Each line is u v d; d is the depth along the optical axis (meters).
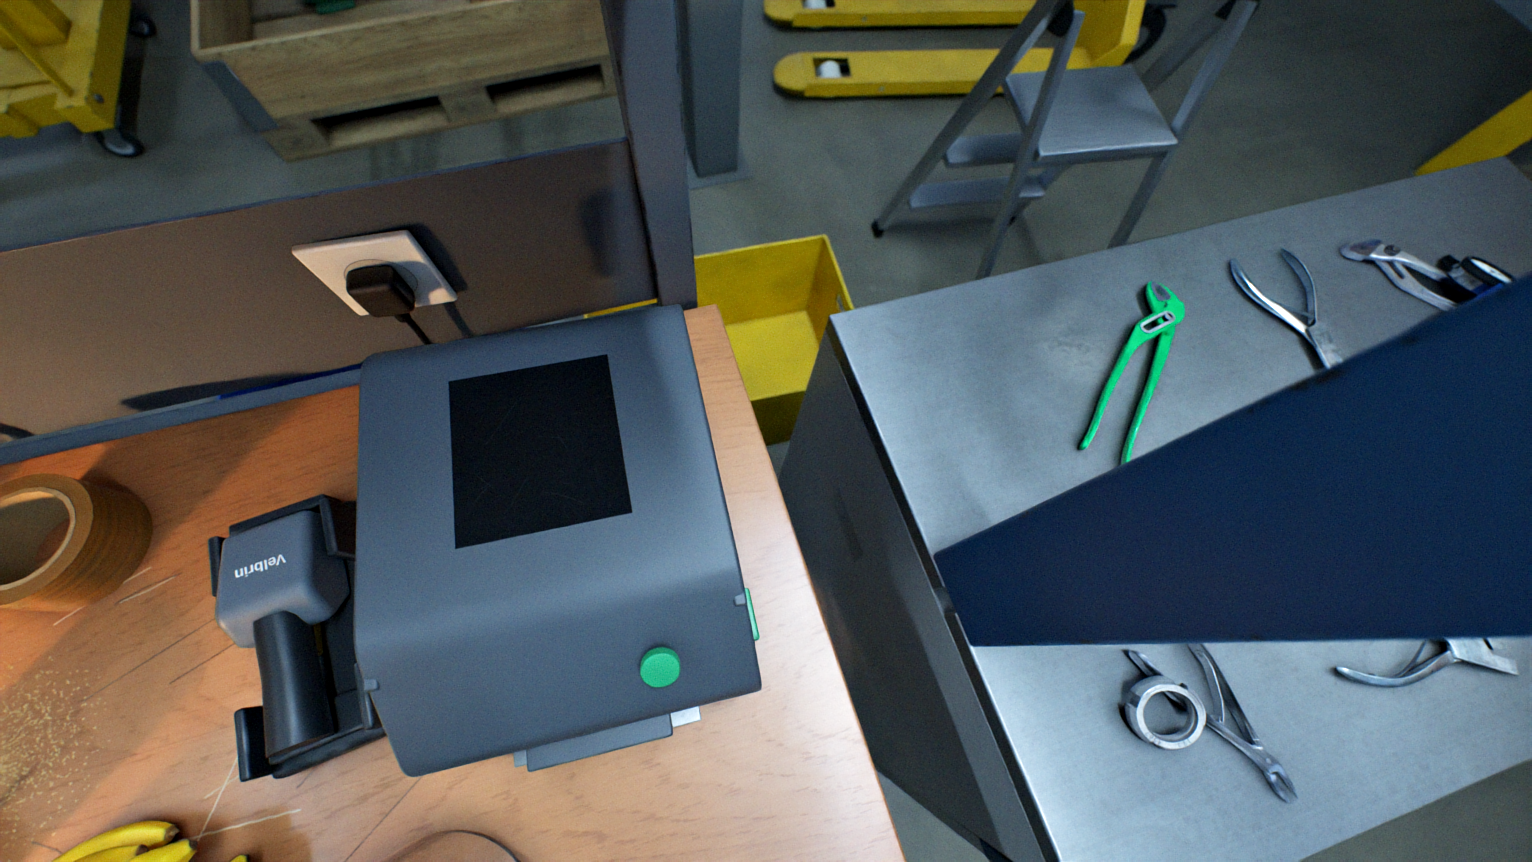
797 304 1.599
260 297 0.444
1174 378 0.609
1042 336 0.623
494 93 1.930
